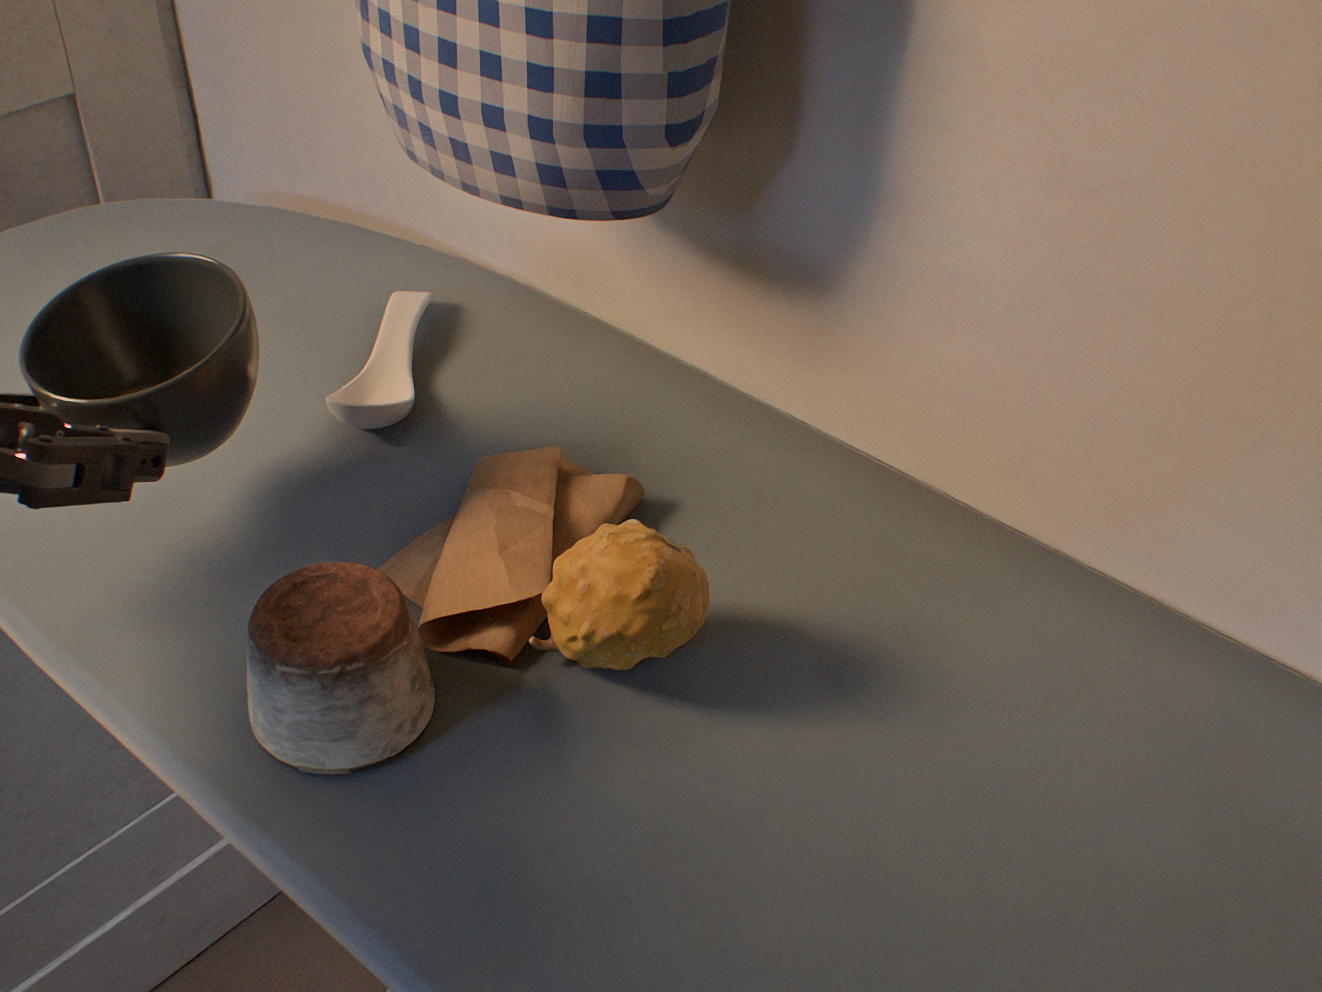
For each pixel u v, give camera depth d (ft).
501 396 2.662
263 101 3.376
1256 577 2.150
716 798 1.947
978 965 1.756
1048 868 1.868
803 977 1.738
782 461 2.526
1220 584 2.199
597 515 2.310
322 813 1.915
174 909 4.826
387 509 2.405
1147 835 1.912
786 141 2.368
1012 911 1.816
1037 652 2.173
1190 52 1.849
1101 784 1.978
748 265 2.559
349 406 2.453
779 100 2.338
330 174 3.329
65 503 1.810
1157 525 2.226
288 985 4.953
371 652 1.890
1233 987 1.739
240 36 3.313
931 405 2.423
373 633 1.906
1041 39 1.979
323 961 5.028
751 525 2.390
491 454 2.526
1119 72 1.926
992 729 2.052
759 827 1.910
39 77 3.254
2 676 3.924
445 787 1.953
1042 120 2.036
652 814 1.924
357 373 2.711
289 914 5.173
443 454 2.523
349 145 3.222
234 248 3.064
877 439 2.544
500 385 2.690
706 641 2.178
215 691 2.081
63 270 2.981
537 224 2.904
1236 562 2.161
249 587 2.251
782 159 2.392
